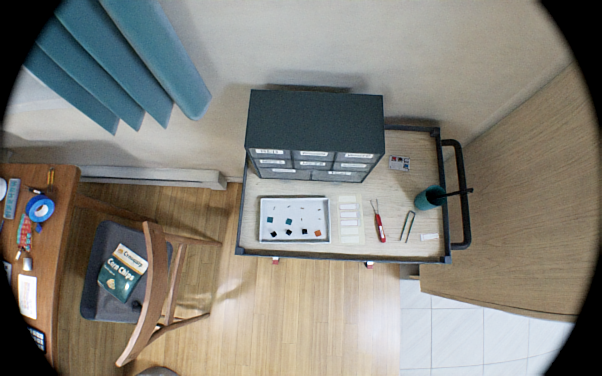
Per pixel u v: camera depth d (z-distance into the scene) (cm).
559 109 56.2
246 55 60.7
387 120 86.0
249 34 54.5
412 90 69.9
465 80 63.7
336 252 74.1
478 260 88.1
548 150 60.4
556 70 54.3
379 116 59.5
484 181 87.6
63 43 38.9
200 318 133.0
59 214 83.5
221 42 56.8
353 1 45.6
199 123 94.2
